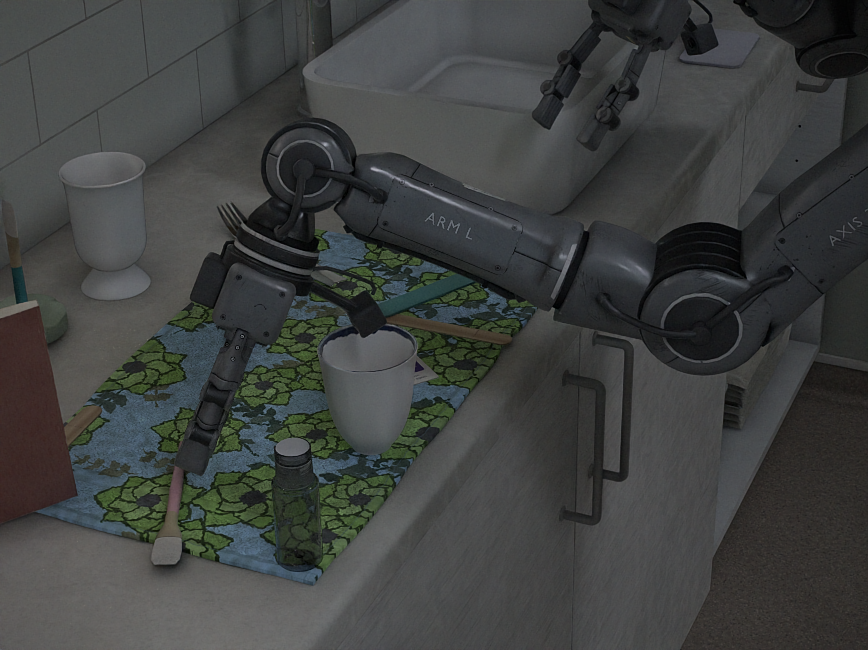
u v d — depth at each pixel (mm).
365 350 1406
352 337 1399
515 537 1612
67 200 1613
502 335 1561
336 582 1257
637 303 1258
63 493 1341
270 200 1260
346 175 1241
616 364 1820
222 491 1355
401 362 1397
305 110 2040
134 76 1861
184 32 1936
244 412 1458
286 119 2037
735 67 2157
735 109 2056
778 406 2929
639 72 1552
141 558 1286
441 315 1601
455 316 1599
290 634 1206
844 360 3133
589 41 1585
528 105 2002
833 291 3084
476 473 1478
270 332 1266
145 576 1267
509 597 1631
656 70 1987
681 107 2048
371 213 1259
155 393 1487
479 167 1769
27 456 1307
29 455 1308
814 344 3112
